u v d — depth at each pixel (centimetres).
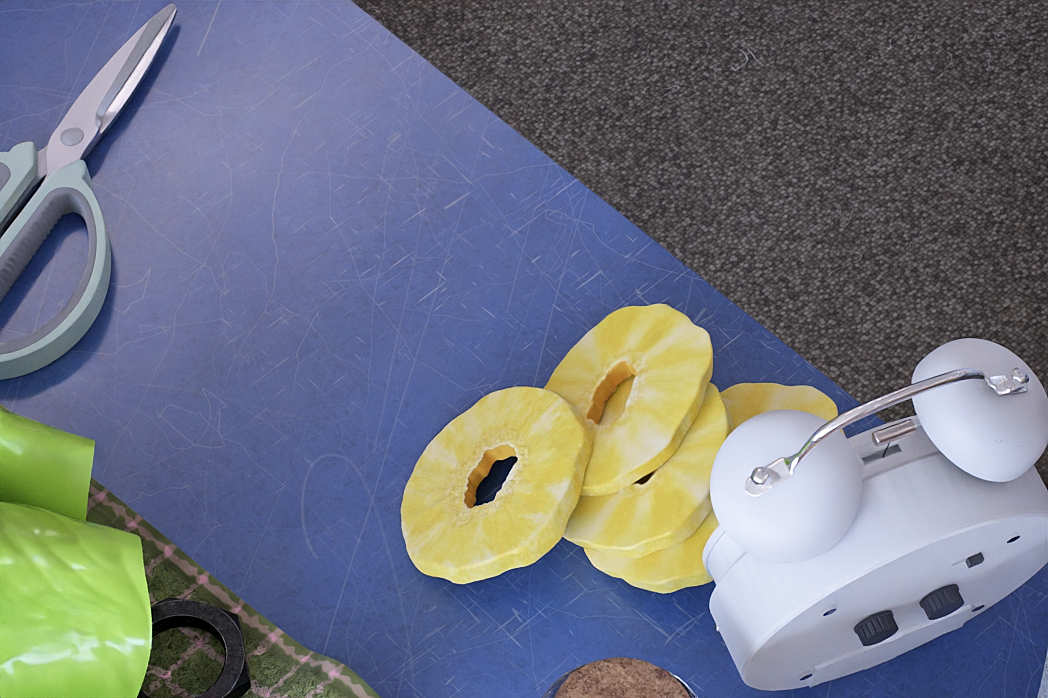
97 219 103.2
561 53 232.5
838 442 79.8
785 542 79.5
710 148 224.9
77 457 89.1
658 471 92.5
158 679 91.7
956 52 229.6
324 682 89.8
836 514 79.3
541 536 91.4
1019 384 80.6
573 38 233.5
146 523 95.6
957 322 212.4
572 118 228.0
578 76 230.8
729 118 226.8
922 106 226.2
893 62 229.4
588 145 226.0
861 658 88.5
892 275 215.6
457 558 92.2
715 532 84.6
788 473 79.3
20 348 99.6
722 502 80.5
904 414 207.4
